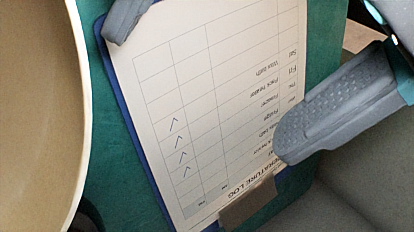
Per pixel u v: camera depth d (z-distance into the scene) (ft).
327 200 1.929
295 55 1.096
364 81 0.381
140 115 0.806
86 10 0.611
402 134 1.382
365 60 0.399
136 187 0.934
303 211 1.876
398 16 0.173
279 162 1.376
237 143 1.115
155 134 0.866
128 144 0.844
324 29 1.174
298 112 0.492
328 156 1.939
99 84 0.711
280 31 0.990
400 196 1.478
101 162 0.812
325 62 1.286
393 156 1.469
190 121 0.926
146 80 0.770
